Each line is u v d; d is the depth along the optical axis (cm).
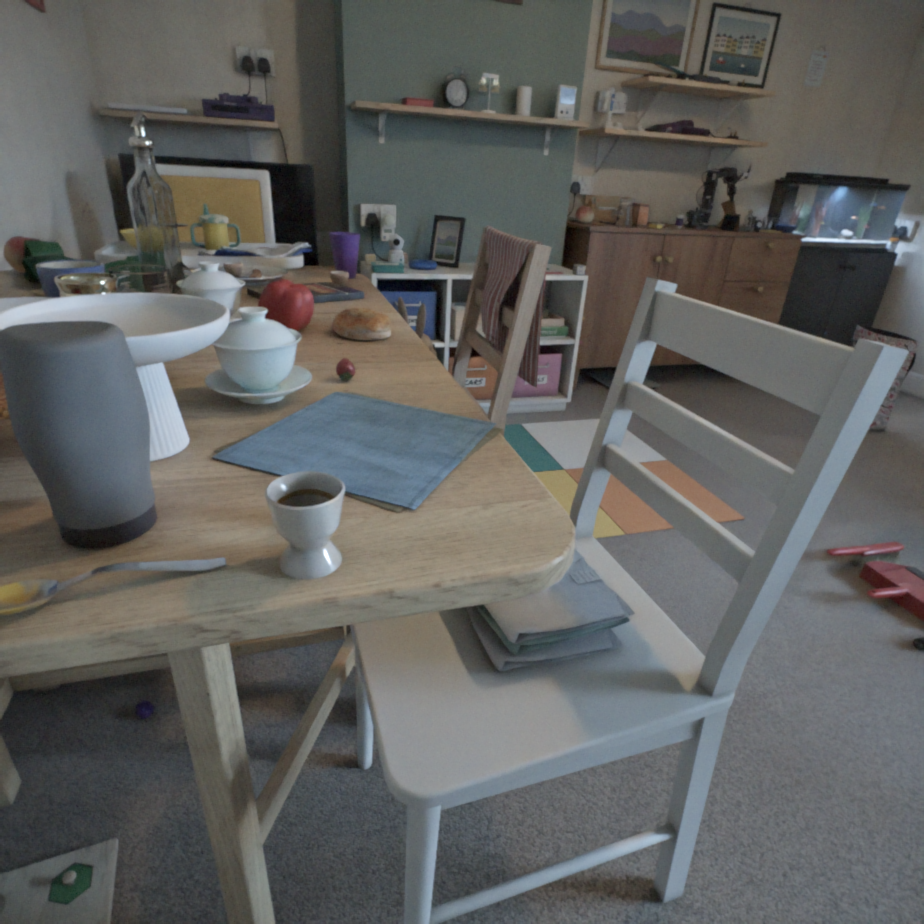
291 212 251.1
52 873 87.7
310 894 88.2
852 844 99.5
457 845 95.8
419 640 74.2
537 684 68.8
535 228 270.8
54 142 178.3
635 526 187.3
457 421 63.1
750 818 102.7
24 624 33.2
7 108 147.7
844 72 311.2
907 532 194.2
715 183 284.7
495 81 231.9
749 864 95.6
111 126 234.6
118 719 113.7
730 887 92.3
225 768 61.6
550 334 261.0
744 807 104.4
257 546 41.1
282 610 35.9
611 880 92.3
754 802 105.4
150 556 39.4
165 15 224.5
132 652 34.1
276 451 54.2
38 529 41.5
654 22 273.6
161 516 43.9
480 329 250.8
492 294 137.8
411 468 52.6
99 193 220.4
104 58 225.0
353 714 117.7
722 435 69.5
